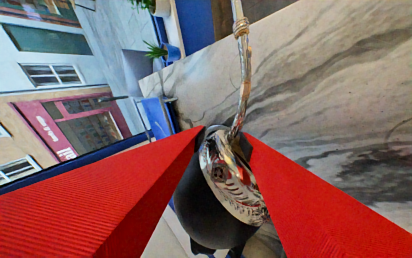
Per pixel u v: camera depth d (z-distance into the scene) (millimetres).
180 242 371
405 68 94
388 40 95
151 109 514
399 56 94
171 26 717
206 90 258
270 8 762
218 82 227
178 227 412
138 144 730
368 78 108
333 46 115
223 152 74
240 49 74
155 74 393
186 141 53
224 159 70
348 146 135
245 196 63
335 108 130
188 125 372
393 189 124
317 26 117
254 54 165
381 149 119
